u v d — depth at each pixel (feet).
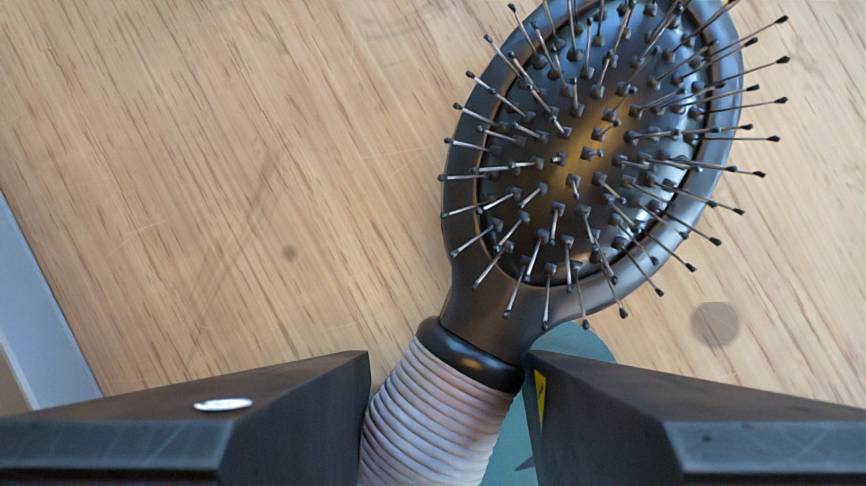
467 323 0.396
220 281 0.547
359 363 0.407
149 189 0.555
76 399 0.521
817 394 0.491
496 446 0.514
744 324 0.498
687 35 0.373
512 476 0.513
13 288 0.518
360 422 0.408
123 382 0.557
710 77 0.379
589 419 0.242
